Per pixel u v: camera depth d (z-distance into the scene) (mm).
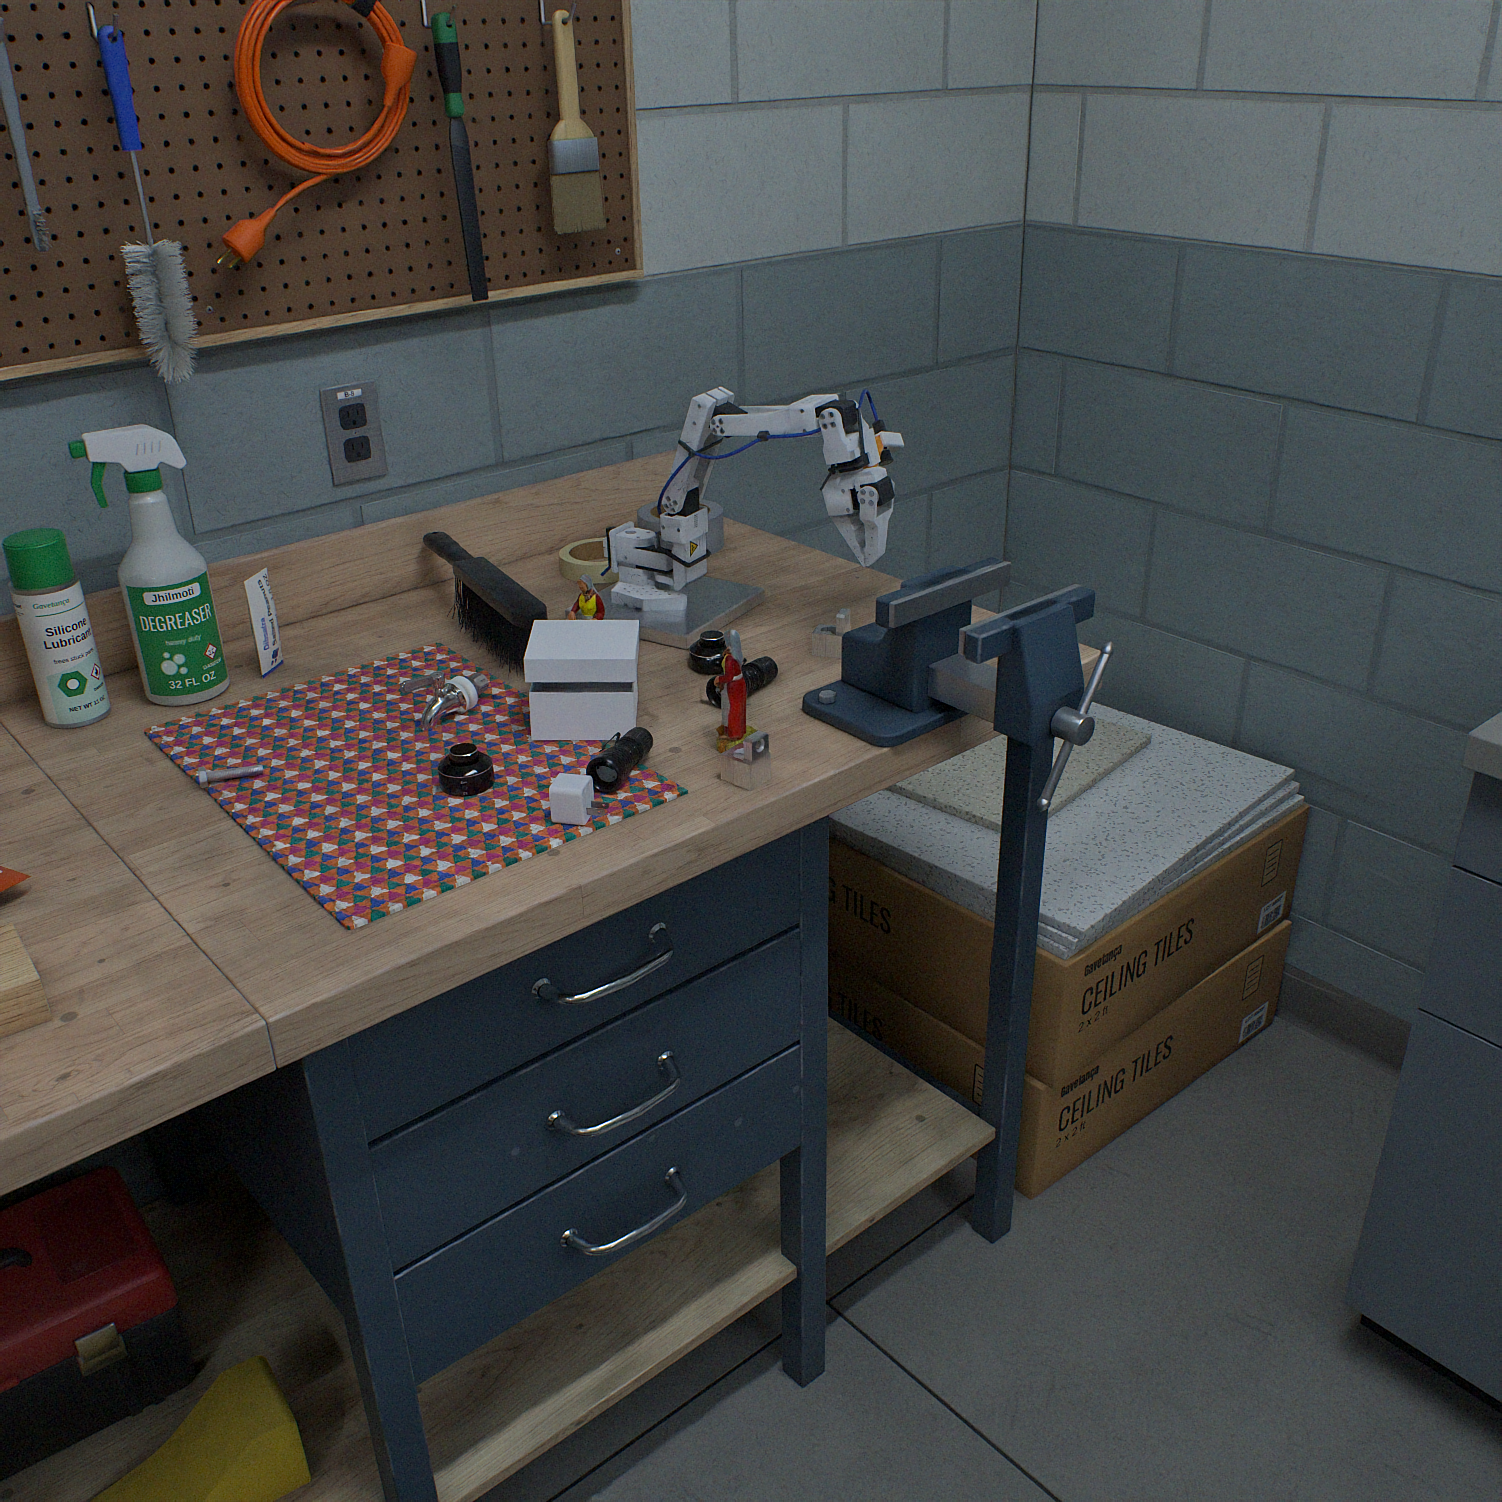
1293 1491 1645
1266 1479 1660
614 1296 1662
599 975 1298
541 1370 1572
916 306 2228
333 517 1709
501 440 1826
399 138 1577
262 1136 1426
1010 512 2545
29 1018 1010
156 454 1405
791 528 2219
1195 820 2103
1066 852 2030
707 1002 1410
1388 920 2218
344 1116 1157
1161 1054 2166
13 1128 920
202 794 1318
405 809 1279
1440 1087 1560
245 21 1390
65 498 1500
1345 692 2154
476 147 1639
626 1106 1384
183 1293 1674
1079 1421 1737
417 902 1149
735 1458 1702
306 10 1465
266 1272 1701
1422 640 2031
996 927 1776
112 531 1543
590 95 1711
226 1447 1397
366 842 1229
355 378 1667
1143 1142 2166
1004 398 2441
